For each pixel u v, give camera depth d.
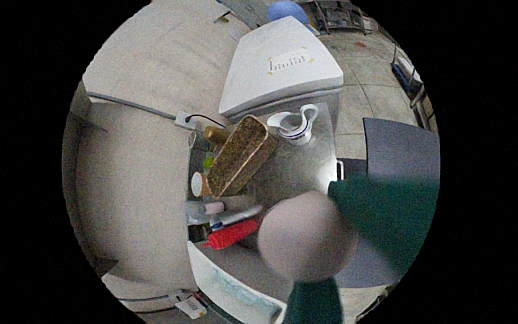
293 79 0.332
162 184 0.427
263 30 0.522
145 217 0.330
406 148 0.088
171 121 0.460
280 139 0.350
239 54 0.619
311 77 0.289
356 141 0.761
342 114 0.856
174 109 0.465
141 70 0.249
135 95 0.273
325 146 0.263
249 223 0.336
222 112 0.570
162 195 0.421
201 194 0.405
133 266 0.173
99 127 0.130
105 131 0.176
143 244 0.279
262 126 0.310
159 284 0.236
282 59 0.371
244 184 0.405
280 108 0.497
